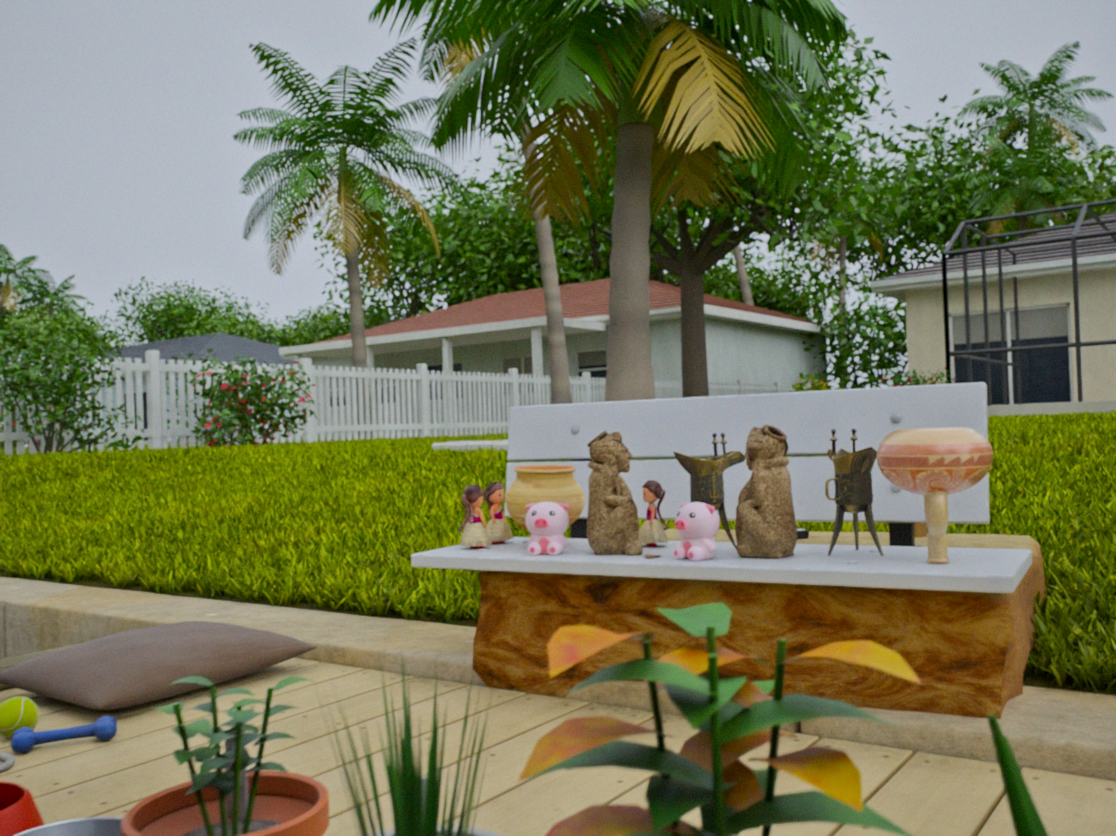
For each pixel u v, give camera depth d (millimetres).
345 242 14546
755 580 1501
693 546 1595
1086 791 1226
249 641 1951
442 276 49615
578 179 7189
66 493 5189
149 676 1754
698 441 1996
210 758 837
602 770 1365
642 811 602
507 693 1788
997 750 461
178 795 913
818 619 1527
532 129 6841
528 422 2200
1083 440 3385
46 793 1357
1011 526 2496
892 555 1570
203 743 1558
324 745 1522
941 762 1348
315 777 1379
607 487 1692
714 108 5564
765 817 574
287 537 3375
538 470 1813
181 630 1969
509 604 1799
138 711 1762
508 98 6842
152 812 887
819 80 5610
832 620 1516
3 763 1453
